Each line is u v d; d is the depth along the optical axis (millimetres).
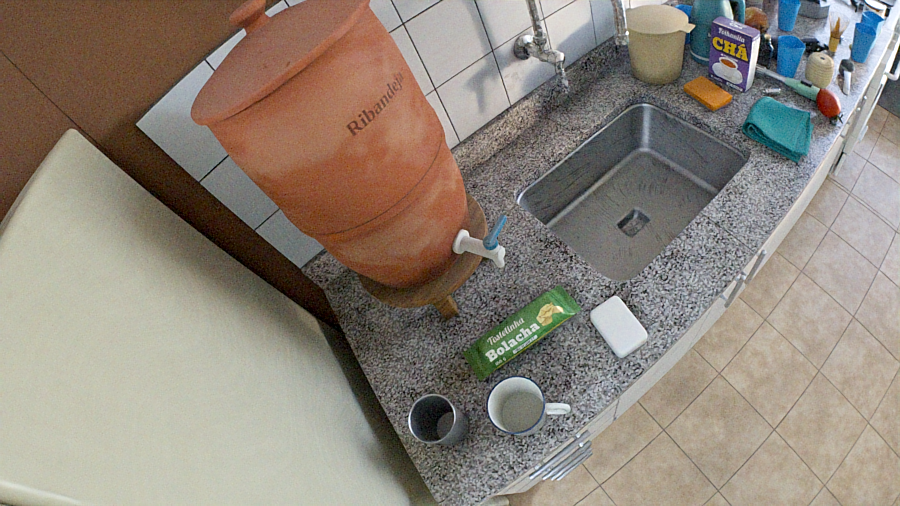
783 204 564
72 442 188
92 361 251
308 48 310
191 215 646
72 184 346
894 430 728
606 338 576
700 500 989
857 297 1017
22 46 324
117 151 505
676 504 1018
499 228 545
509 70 795
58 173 329
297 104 337
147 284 391
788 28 739
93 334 270
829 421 891
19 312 202
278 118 341
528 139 899
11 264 214
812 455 870
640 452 1162
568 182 920
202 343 423
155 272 421
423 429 585
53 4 322
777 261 1254
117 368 274
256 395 453
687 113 762
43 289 238
